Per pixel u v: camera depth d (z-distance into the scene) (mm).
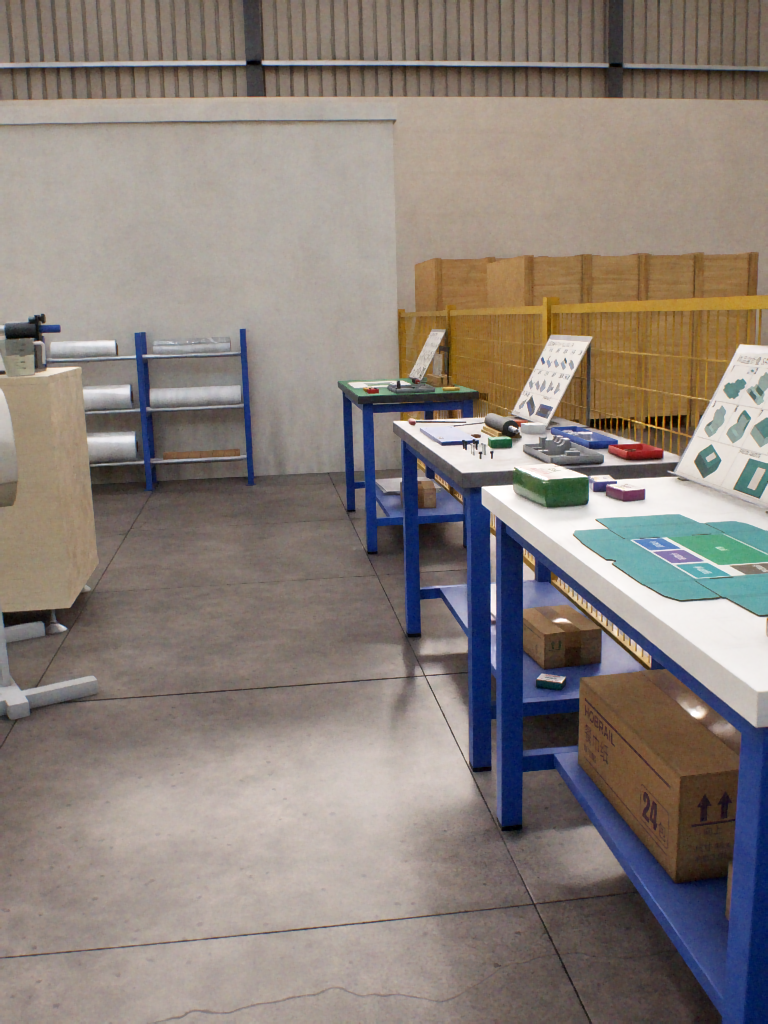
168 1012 1637
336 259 7112
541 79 15785
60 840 2206
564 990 1665
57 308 6916
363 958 1769
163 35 14877
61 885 2025
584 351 3044
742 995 1051
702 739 1766
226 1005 1652
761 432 1866
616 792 1915
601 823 1879
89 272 6897
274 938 1834
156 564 4739
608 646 2874
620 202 16184
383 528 5399
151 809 2342
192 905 1946
